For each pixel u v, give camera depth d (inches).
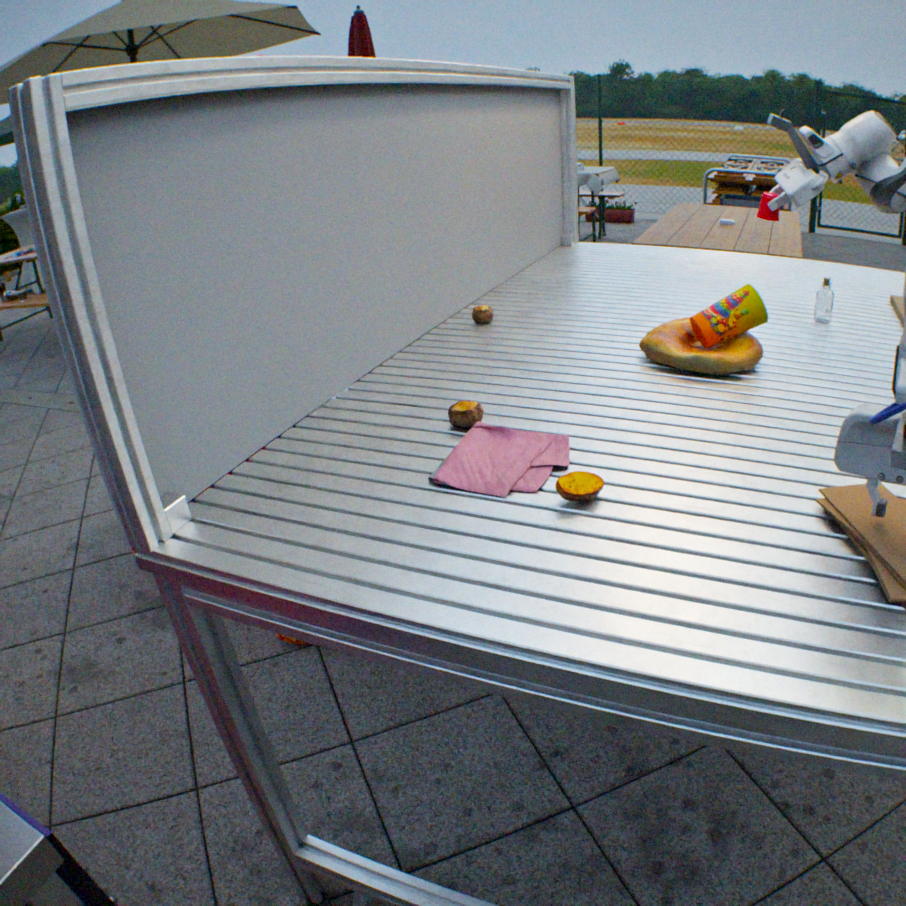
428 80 46.88
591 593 27.02
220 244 34.03
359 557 30.42
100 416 27.77
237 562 30.35
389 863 53.66
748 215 132.72
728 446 36.78
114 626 81.83
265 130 35.04
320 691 71.31
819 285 67.10
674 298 62.79
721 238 109.37
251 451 39.49
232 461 38.10
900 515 28.65
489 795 59.13
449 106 53.69
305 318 42.00
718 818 54.77
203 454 35.85
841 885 47.14
